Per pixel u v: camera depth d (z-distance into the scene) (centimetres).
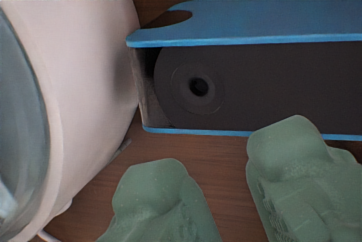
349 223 9.7
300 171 11.5
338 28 20.5
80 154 25.0
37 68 22.0
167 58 23.0
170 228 11.7
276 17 23.2
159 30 24.2
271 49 21.1
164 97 23.8
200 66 22.6
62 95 22.6
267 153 11.6
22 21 21.4
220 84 22.6
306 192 10.8
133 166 13.2
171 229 11.7
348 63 20.2
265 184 11.7
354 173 11.1
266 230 12.8
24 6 21.5
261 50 21.3
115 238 12.2
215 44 21.9
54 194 24.7
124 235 12.2
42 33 21.9
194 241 12.6
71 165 24.5
